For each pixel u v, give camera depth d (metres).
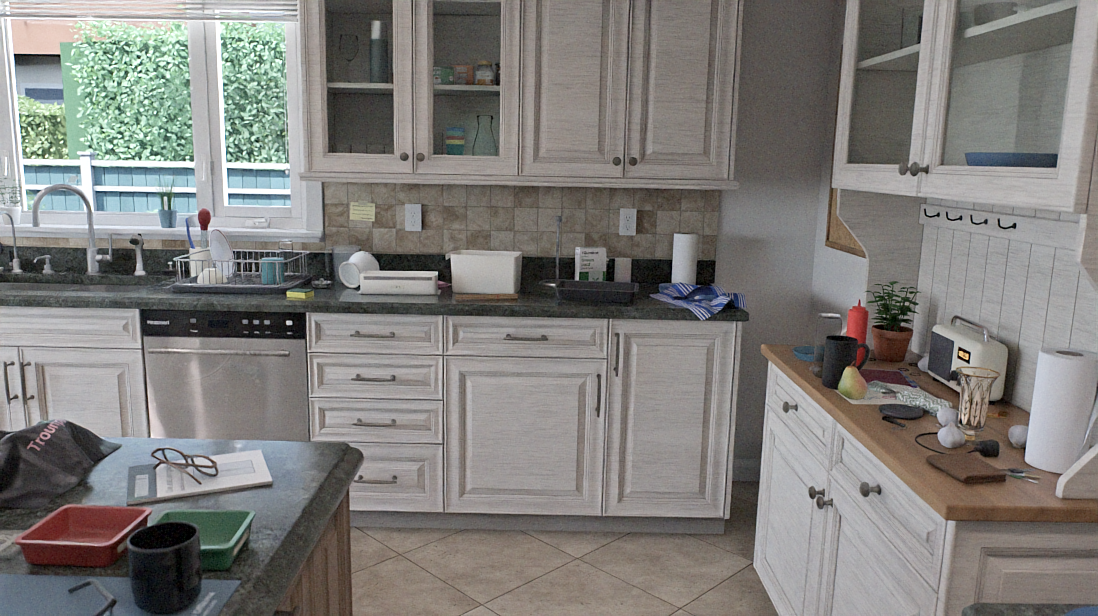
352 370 2.965
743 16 2.998
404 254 3.490
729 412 2.982
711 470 3.025
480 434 3.002
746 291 3.537
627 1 2.990
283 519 1.166
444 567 2.853
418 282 3.060
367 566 2.848
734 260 3.512
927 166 1.846
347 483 1.357
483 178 3.093
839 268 3.204
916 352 2.496
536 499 3.049
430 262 3.495
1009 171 1.521
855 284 3.036
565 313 2.887
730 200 3.465
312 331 2.936
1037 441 1.553
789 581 2.319
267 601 0.980
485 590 2.708
